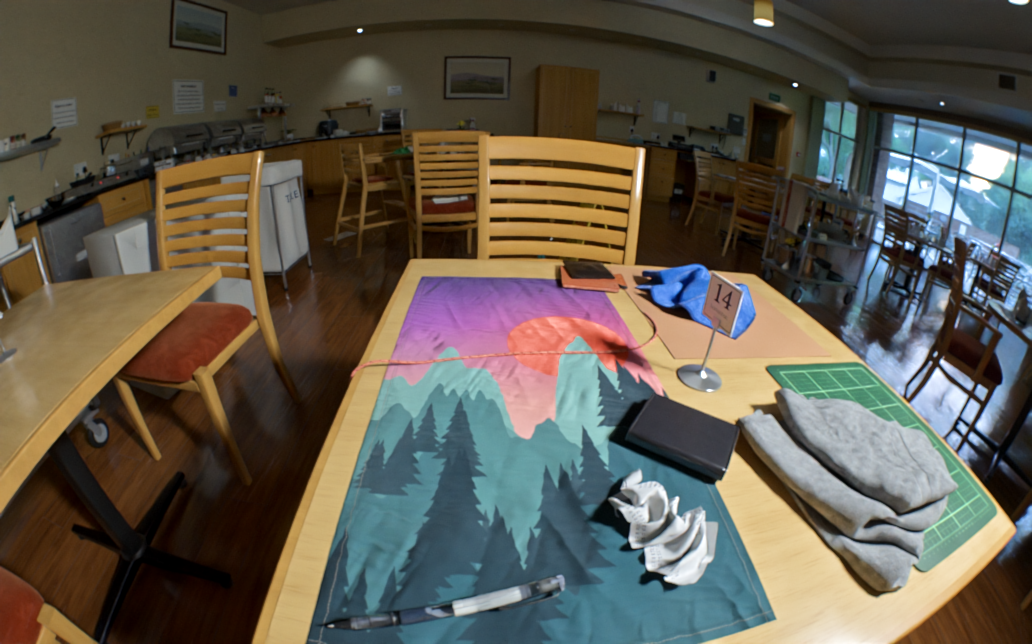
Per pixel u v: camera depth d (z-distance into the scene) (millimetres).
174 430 1270
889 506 219
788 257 2672
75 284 733
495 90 5809
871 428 289
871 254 4836
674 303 656
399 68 5597
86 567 660
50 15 1157
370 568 246
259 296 1195
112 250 1108
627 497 308
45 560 602
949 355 1109
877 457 258
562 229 1226
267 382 1608
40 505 760
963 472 245
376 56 5476
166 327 1029
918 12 2136
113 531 657
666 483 320
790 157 6094
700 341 545
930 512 192
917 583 165
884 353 1918
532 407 416
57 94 1590
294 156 5241
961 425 1185
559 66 5169
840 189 6012
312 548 255
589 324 584
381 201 3530
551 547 268
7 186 1345
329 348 1881
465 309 617
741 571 231
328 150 5631
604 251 1215
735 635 187
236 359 1751
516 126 6102
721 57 4920
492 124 6085
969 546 165
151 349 914
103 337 500
